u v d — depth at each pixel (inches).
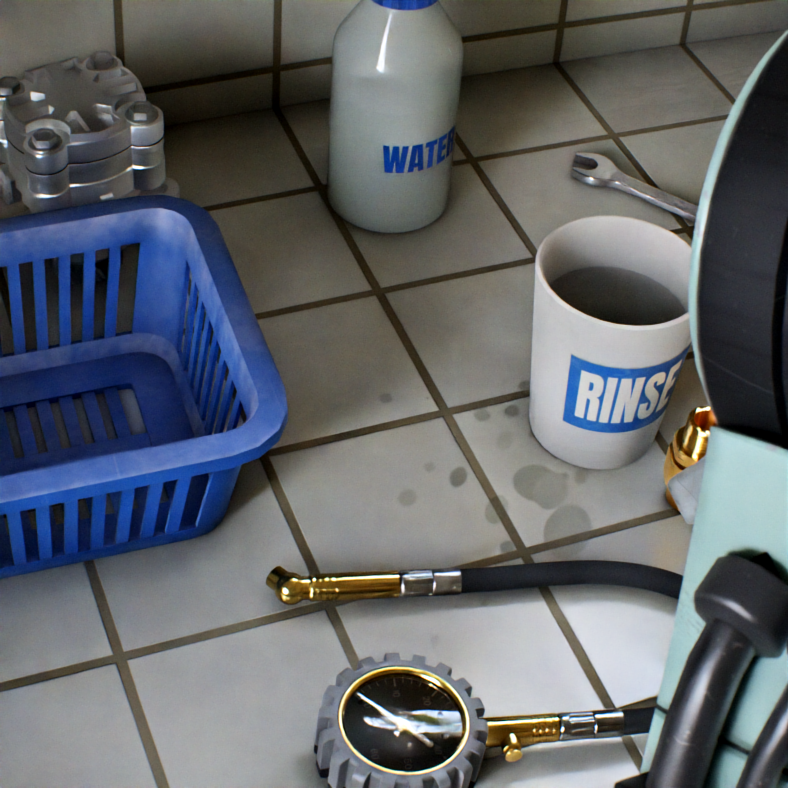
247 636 29.09
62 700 27.81
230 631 29.14
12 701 27.71
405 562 30.57
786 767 7.41
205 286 31.20
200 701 28.01
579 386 30.83
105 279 35.75
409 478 32.10
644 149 40.64
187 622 29.22
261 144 39.70
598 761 27.66
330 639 29.17
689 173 40.04
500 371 34.46
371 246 37.15
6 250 31.67
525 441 33.04
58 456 31.71
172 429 32.41
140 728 27.52
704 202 7.54
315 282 36.12
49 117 32.41
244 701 28.08
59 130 32.46
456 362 34.57
